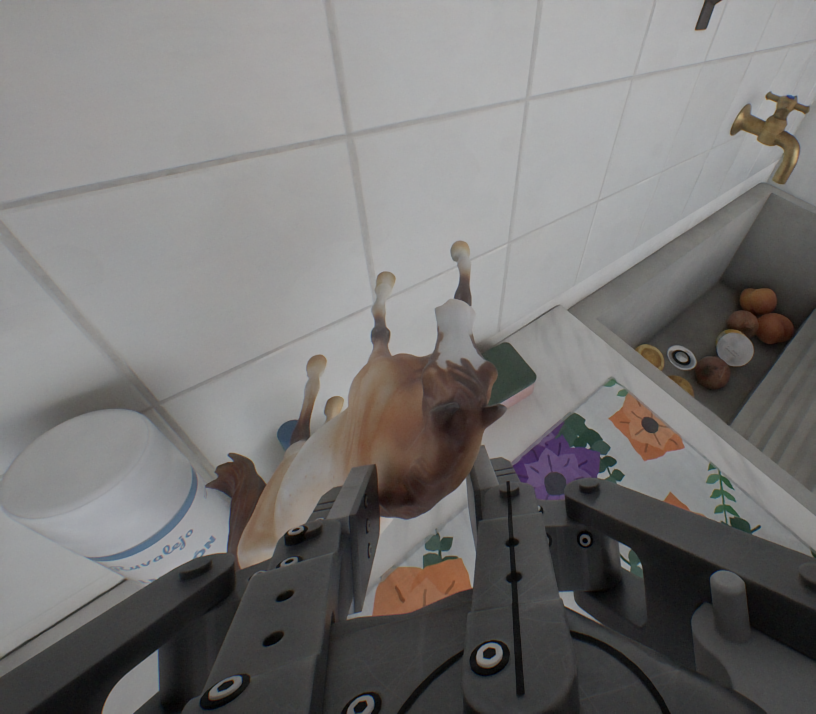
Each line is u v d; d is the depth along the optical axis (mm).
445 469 105
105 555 216
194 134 203
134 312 229
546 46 327
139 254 215
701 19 455
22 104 161
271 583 66
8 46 151
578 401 510
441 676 54
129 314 228
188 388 278
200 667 74
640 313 836
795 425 739
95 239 199
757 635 63
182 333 254
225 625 77
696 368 973
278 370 322
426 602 348
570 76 365
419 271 371
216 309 261
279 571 69
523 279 510
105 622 68
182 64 186
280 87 217
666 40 437
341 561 90
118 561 225
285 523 164
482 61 294
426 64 266
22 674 59
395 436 139
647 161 566
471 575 366
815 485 625
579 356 561
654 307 891
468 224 382
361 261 319
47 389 220
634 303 765
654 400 527
